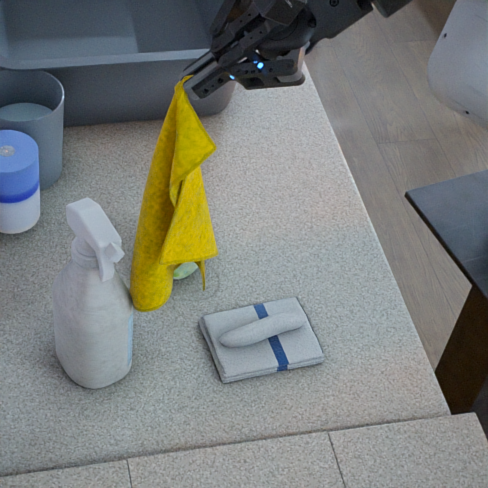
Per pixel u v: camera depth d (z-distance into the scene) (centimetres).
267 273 128.8
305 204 137.4
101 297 105.1
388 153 278.9
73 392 114.9
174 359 118.9
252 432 113.1
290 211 136.3
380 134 283.9
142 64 135.6
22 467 108.2
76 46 156.1
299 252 131.5
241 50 86.1
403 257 253.7
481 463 108.0
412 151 280.2
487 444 109.6
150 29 160.3
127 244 130.3
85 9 162.5
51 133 128.3
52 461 108.9
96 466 104.4
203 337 121.4
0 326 120.3
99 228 98.1
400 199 267.3
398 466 107.0
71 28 159.0
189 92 88.5
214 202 136.4
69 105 139.9
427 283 248.5
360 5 84.0
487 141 285.2
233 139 145.0
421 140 283.5
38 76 131.6
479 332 152.0
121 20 161.3
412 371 120.3
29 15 160.4
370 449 108.1
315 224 135.1
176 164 90.2
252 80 86.8
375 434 109.4
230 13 88.8
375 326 124.4
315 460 106.8
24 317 121.4
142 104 142.6
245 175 140.3
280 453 107.0
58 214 132.9
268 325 118.4
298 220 135.3
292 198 138.0
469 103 127.7
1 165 120.1
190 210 96.7
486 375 153.4
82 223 98.5
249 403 115.6
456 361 160.5
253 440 112.5
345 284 128.5
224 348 118.8
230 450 106.8
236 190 138.2
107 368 112.6
